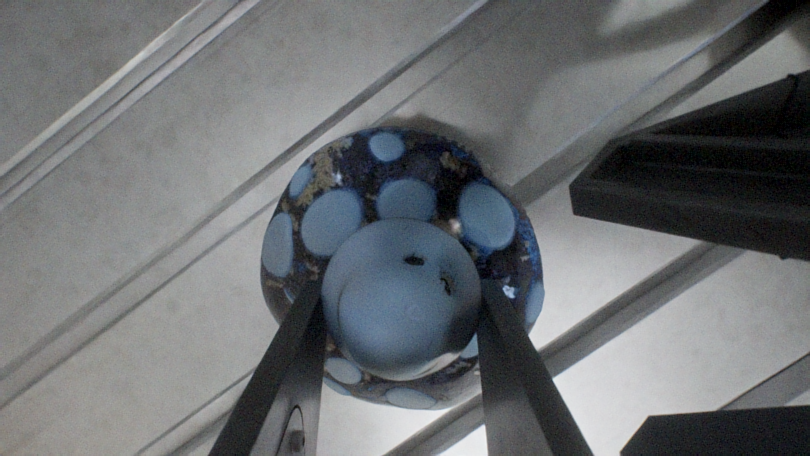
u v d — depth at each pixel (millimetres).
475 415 165
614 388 157
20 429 165
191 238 167
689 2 141
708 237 52
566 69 145
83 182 153
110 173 153
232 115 149
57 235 156
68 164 153
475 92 146
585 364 156
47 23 148
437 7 144
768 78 143
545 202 150
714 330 153
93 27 147
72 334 173
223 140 150
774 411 85
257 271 155
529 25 143
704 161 58
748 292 151
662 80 156
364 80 147
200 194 153
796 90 58
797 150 50
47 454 165
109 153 152
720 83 144
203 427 175
